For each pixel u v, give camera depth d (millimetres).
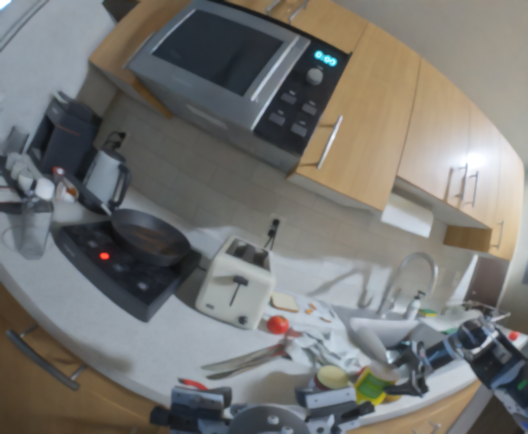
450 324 647
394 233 901
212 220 687
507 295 1089
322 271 766
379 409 148
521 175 932
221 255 375
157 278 279
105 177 394
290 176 625
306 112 471
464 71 1117
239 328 335
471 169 721
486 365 115
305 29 613
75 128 325
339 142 555
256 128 428
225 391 77
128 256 269
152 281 258
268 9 543
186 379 115
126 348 99
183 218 651
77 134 341
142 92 468
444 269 946
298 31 528
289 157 509
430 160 647
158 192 638
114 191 439
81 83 363
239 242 547
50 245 114
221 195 720
